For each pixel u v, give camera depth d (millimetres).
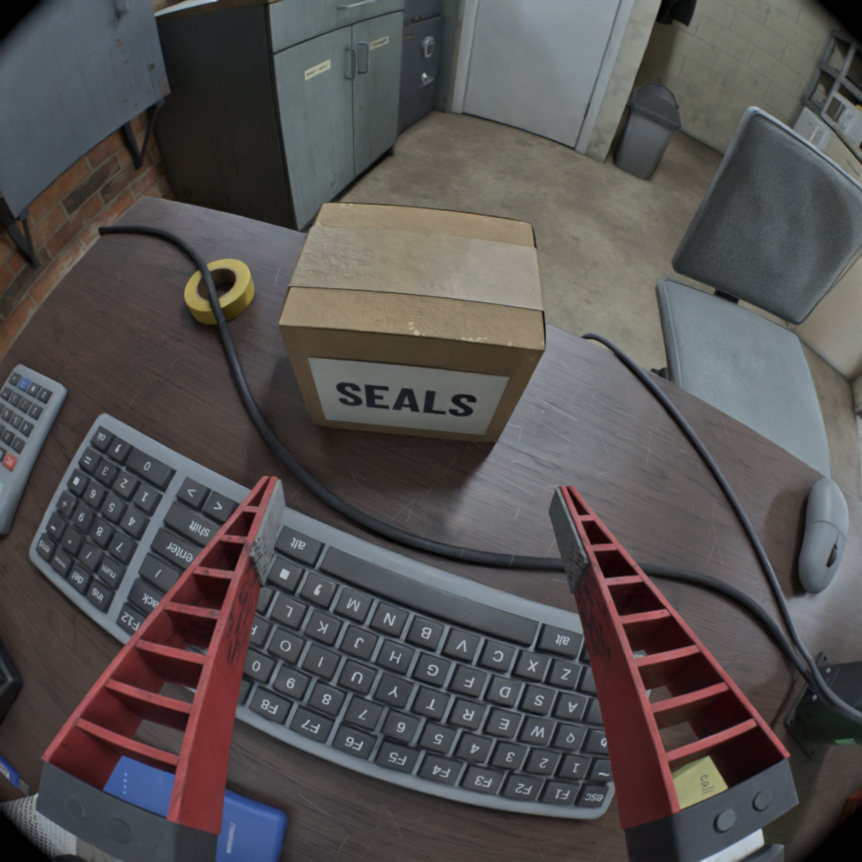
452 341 202
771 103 1647
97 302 335
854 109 860
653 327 1344
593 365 339
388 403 261
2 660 173
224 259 337
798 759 190
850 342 1256
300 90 897
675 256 775
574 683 218
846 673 184
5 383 275
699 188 1876
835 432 1253
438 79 1725
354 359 223
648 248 1535
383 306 208
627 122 1575
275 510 106
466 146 1739
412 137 1747
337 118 1126
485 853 179
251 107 886
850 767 167
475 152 1719
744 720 53
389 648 222
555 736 203
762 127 455
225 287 347
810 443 652
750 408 684
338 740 193
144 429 286
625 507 289
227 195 1237
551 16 1243
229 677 69
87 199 951
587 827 187
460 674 218
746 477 307
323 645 224
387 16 971
